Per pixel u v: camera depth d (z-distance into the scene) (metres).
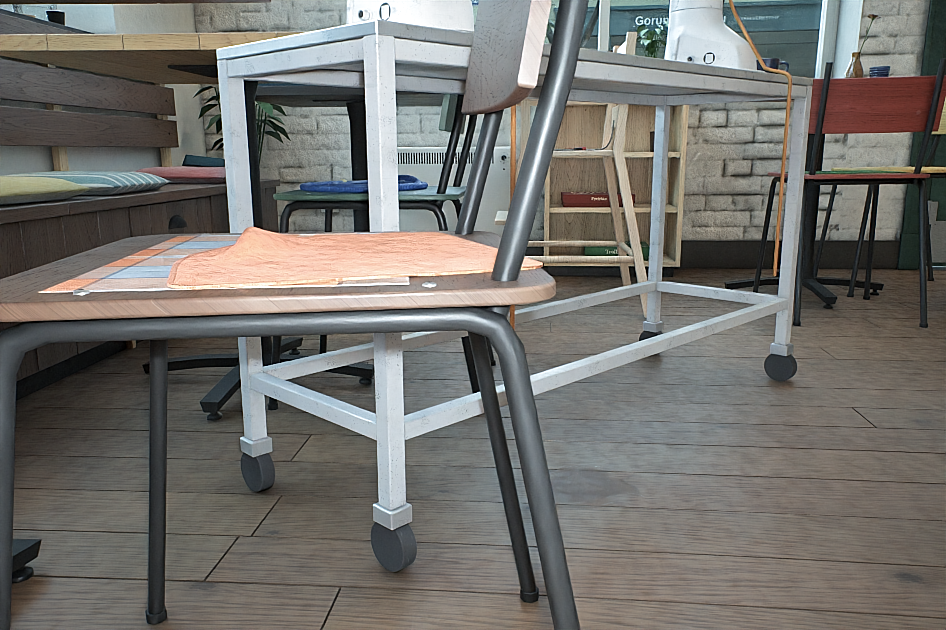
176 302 0.476
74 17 2.932
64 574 1.036
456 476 1.328
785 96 1.660
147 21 3.157
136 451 1.452
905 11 3.311
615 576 1.016
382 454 0.998
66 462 1.406
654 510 1.199
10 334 0.487
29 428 1.580
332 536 1.125
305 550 1.087
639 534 1.125
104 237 2.015
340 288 0.506
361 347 1.386
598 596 0.971
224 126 1.157
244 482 1.312
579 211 3.321
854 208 3.490
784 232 1.788
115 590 0.997
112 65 1.646
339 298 0.490
